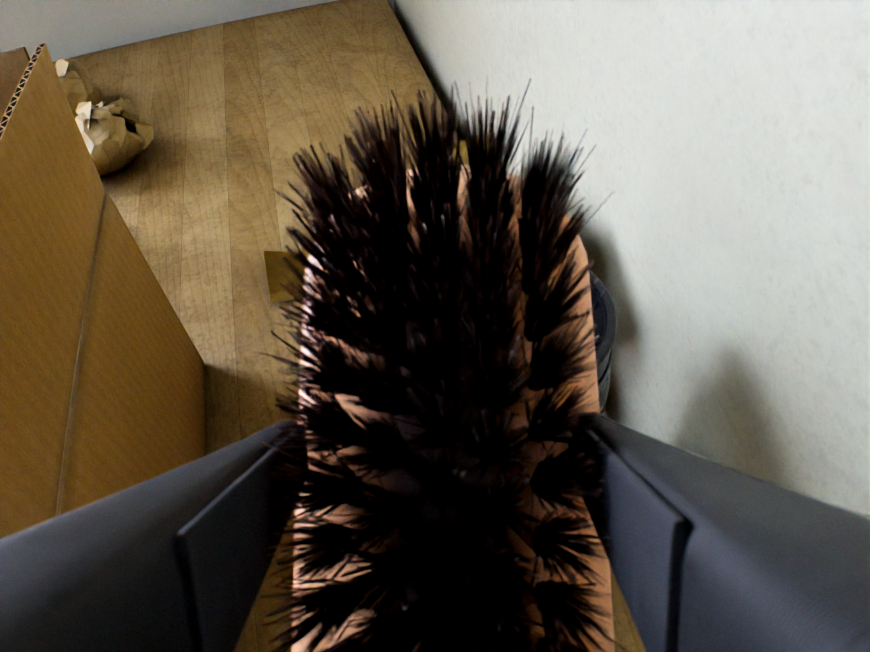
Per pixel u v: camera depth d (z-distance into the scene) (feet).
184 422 1.204
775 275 0.718
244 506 0.219
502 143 0.285
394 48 2.420
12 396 0.629
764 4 0.618
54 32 2.584
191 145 2.073
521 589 0.257
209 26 2.701
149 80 2.410
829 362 0.660
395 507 0.287
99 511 0.180
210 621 0.182
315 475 0.257
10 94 0.928
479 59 1.726
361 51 2.423
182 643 0.169
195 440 1.245
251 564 0.224
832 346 0.650
